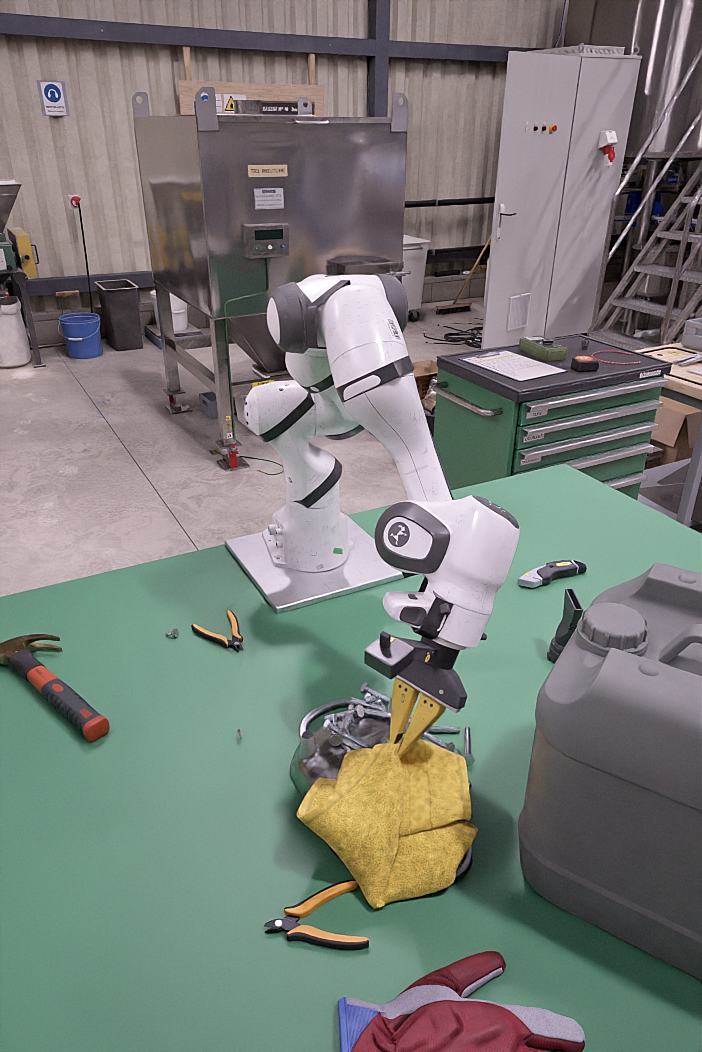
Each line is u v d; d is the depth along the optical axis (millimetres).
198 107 3323
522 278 5792
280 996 819
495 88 7517
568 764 799
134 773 1093
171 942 872
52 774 1091
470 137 7593
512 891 931
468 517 918
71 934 880
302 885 935
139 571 1581
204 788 1069
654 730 732
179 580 1551
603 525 1778
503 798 1057
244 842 990
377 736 1084
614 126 5726
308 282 1109
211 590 1519
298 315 1077
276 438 1424
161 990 825
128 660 1320
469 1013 781
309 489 1481
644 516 1820
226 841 991
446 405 2747
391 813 923
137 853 975
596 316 5728
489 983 833
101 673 1289
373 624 1419
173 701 1228
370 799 929
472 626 920
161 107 6178
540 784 845
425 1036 760
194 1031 789
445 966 832
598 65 5439
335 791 947
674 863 778
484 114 7545
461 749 1138
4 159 5836
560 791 821
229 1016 802
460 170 7677
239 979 835
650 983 837
